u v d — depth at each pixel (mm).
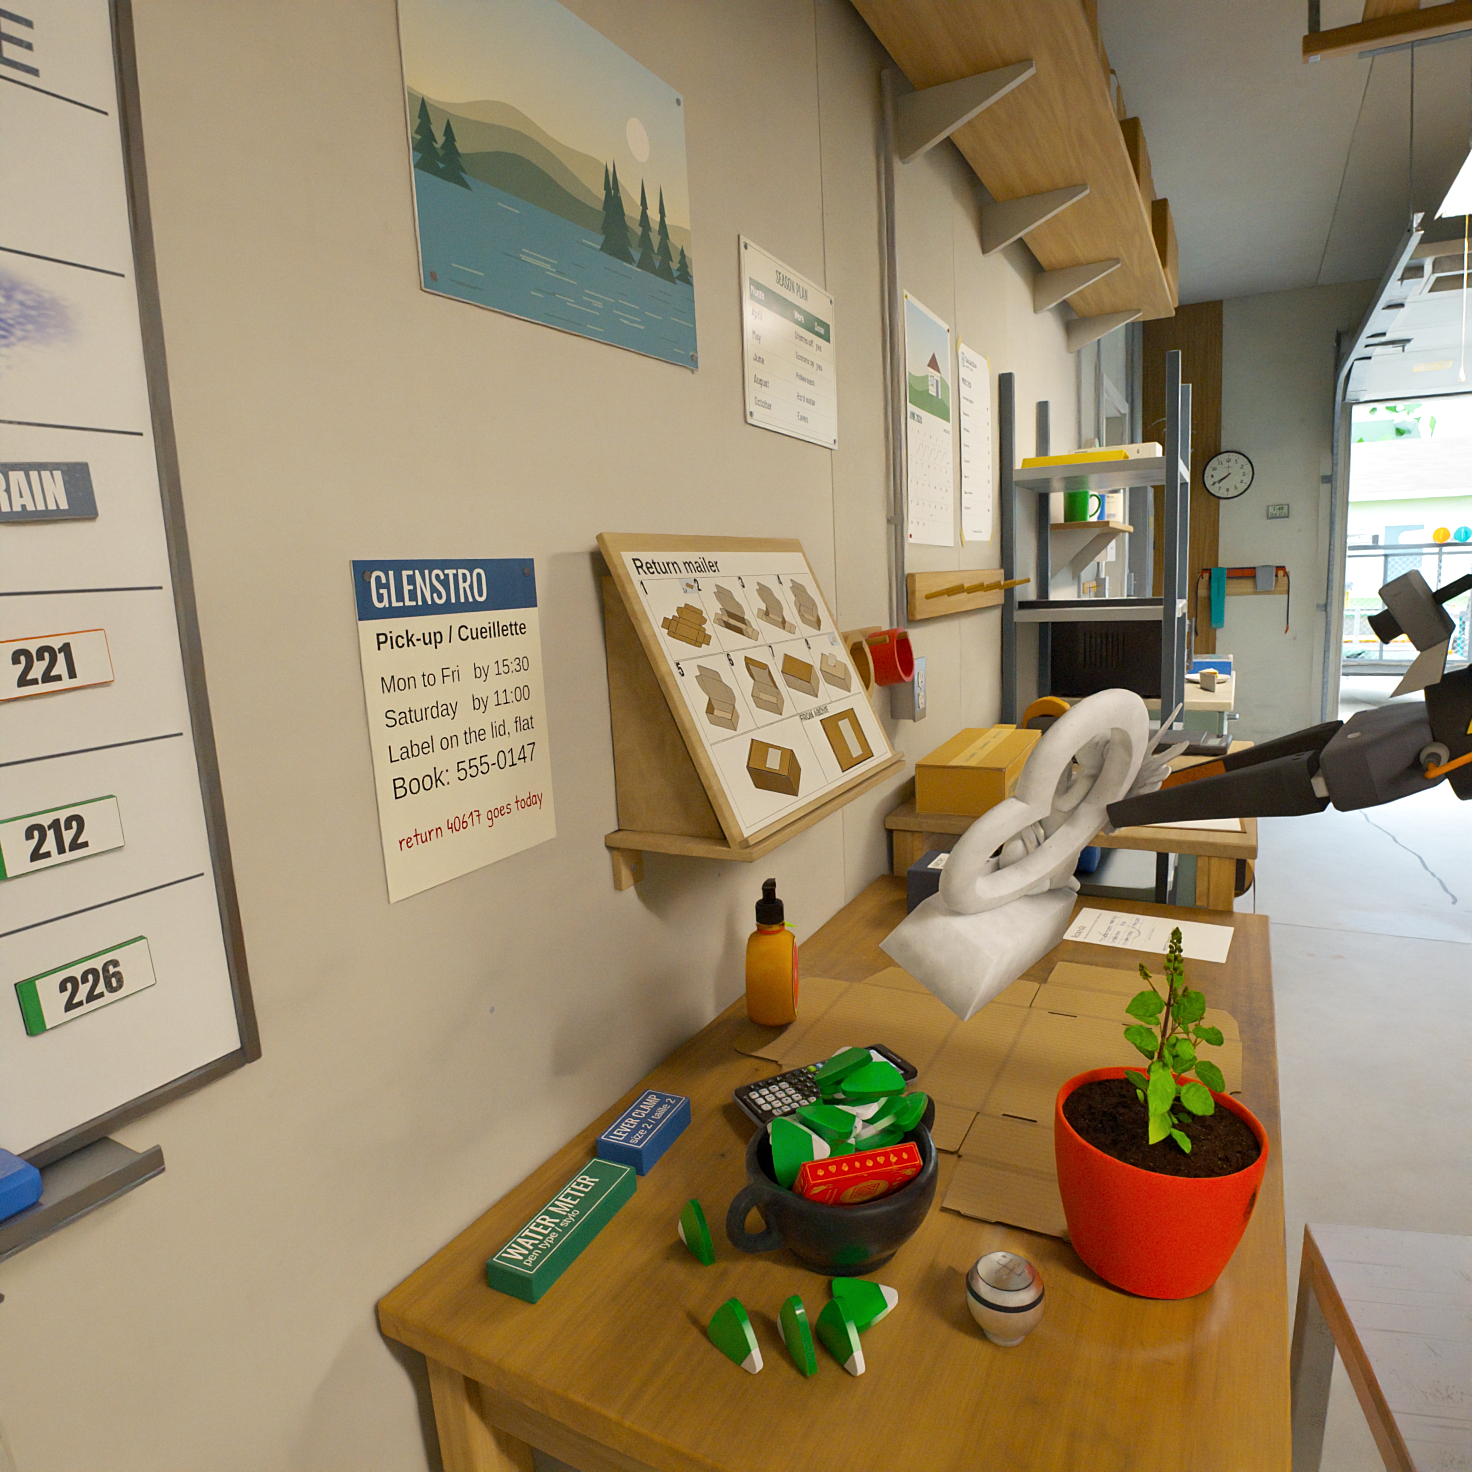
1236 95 2792
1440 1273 636
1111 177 2009
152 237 517
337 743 666
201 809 565
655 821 946
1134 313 3104
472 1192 801
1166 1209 624
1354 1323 600
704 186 1073
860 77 1478
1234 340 5080
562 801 892
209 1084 587
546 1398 620
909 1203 673
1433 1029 2506
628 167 935
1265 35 2454
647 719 930
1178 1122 690
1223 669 3215
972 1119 901
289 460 622
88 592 502
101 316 499
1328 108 2876
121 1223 538
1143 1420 565
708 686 938
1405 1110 2146
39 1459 496
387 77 673
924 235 1788
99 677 503
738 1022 1136
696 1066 1036
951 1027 1089
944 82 1585
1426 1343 578
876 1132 762
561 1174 852
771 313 1225
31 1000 477
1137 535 4865
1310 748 507
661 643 898
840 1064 749
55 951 493
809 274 1334
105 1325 529
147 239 514
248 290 588
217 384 574
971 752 1747
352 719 676
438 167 717
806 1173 671
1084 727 468
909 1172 691
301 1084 647
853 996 1184
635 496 978
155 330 522
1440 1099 2177
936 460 1891
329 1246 671
